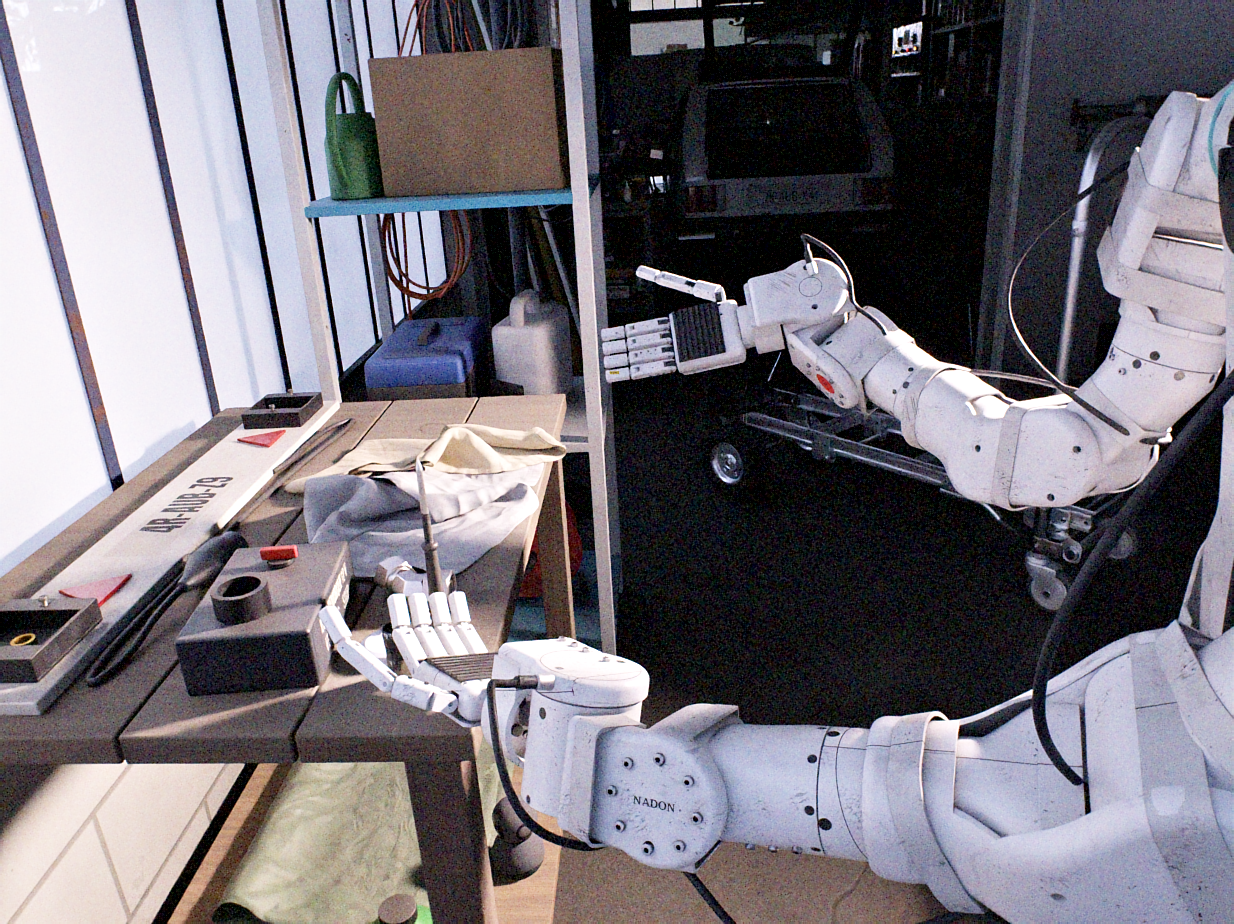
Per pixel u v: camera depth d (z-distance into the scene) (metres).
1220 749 0.397
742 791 0.541
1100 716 0.467
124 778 1.317
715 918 1.506
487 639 0.876
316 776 1.562
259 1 1.591
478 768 1.611
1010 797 0.476
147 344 1.503
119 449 1.414
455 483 1.202
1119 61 3.378
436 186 1.797
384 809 1.527
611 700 0.591
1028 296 3.713
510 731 0.643
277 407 1.541
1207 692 0.413
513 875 1.370
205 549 0.988
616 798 0.556
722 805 0.533
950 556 2.620
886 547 2.692
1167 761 0.412
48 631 0.894
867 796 0.502
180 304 1.614
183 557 1.049
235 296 1.831
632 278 4.771
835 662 2.167
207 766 1.560
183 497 1.210
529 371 1.993
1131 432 0.761
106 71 1.405
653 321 1.139
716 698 2.063
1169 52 3.359
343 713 0.779
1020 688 2.033
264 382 1.956
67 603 0.901
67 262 1.287
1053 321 3.746
